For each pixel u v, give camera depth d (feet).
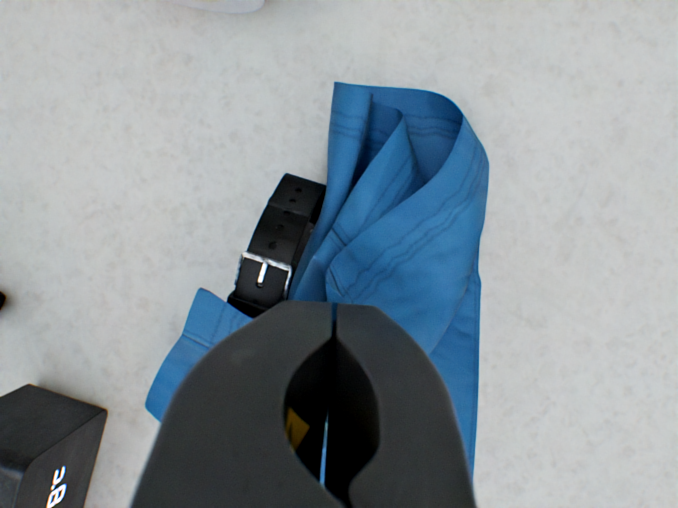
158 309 0.962
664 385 0.918
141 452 0.980
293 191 0.793
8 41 0.949
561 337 0.923
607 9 0.887
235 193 0.941
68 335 0.975
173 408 0.400
